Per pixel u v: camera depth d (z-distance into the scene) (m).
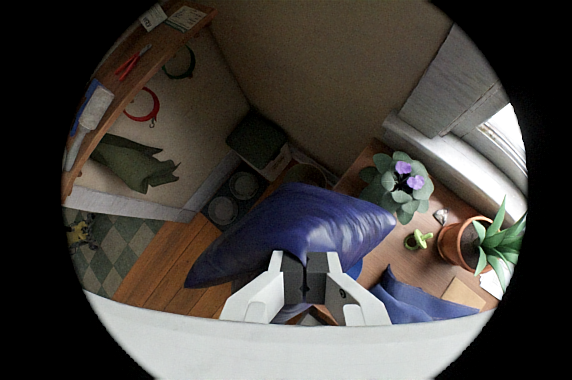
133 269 1.356
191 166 1.094
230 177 1.418
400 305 0.401
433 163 0.484
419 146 0.433
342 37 0.378
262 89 0.856
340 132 0.724
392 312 0.402
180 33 0.468
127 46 0.483
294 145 1.242
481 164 0.404
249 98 1.064
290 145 1.267
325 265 0.085
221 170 1.333
